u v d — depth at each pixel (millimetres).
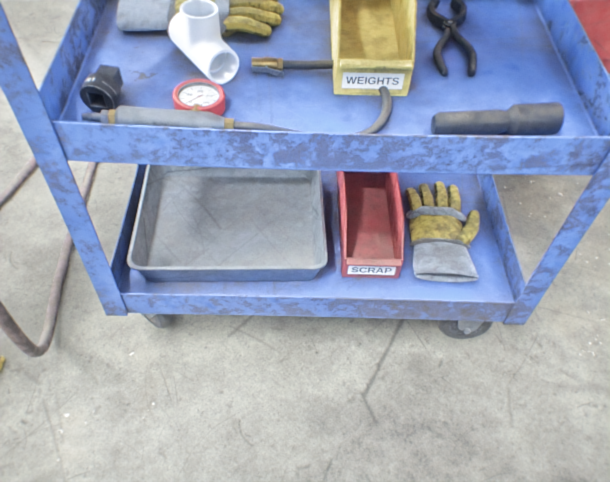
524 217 1328
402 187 1186
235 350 1077
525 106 732
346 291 1010
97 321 1108
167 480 926
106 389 1020
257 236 1080
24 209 1285
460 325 1056
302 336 1101
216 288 1004
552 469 963
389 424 996
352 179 1191
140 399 1010
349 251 1065
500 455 973
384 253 1065
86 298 1141
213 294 995
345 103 794
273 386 1033
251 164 701
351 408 1012
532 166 705
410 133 757
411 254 1071
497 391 1046
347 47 876
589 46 798
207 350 1075
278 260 1044
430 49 886
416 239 1080
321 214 1047
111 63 829
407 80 789
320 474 939
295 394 1024
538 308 1166
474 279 1025
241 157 693
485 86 828
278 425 987
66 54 769
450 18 944
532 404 1033
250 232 1086
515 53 883
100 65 761
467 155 691
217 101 746
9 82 613
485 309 955
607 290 1202
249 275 991
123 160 698
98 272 870
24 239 1231
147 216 1062
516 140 674
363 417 1002
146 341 1083
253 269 962
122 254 1021
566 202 1363
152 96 785
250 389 1028
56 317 1093
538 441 991
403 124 769
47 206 1293
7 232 1241
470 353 1093
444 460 962
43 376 1033
